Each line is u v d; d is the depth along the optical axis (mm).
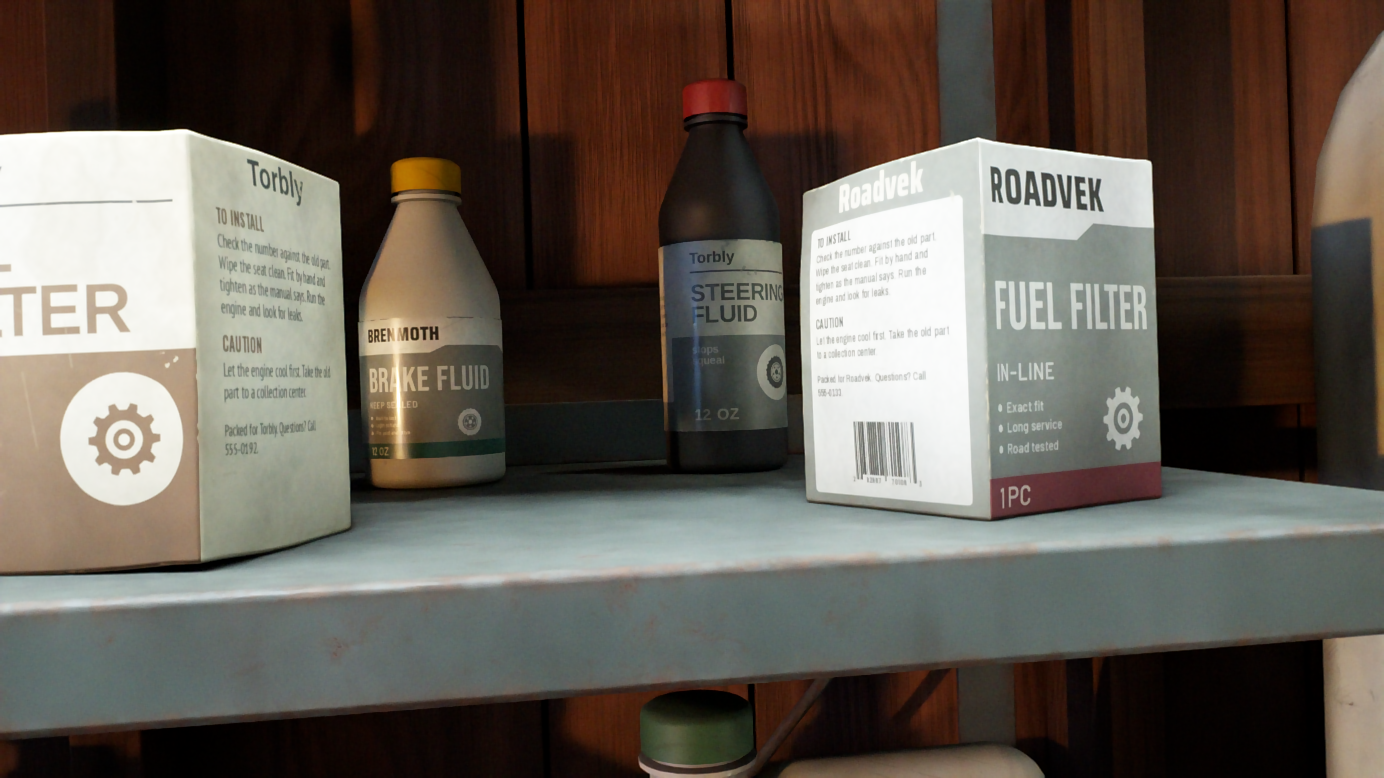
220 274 283
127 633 246
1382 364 530
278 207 314
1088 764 742
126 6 635
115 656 245
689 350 534
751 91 768
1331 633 292
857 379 366
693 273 532
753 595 268
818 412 384
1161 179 816
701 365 531
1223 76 824
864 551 275
